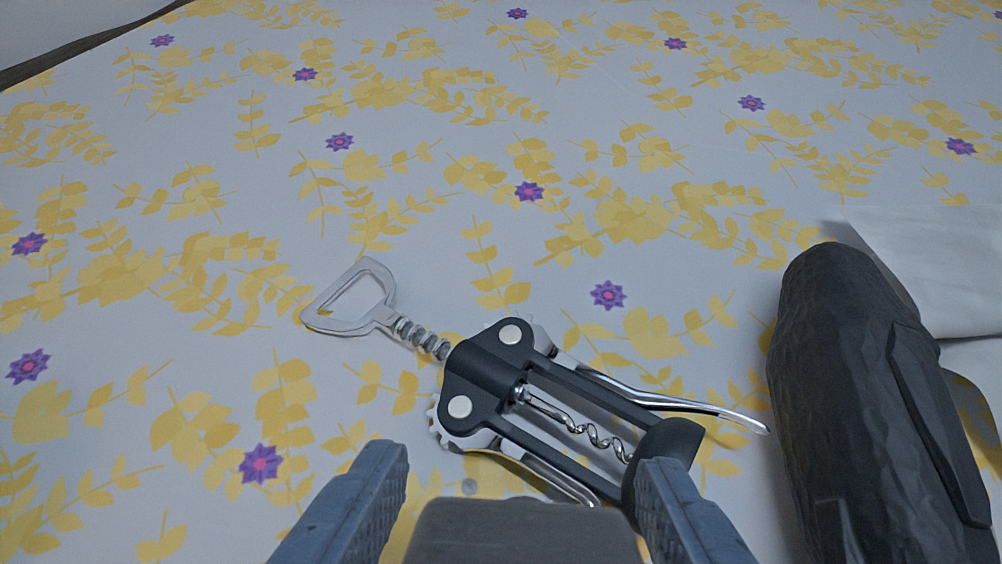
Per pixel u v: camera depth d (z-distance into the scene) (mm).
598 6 391
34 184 283
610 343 226
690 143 302
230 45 361
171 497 190
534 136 306
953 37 366
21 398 212
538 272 249
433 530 56
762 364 221
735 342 227
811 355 178
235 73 342
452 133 307
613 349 225
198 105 323
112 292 242
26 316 235
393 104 323
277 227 265
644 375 218
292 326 232
